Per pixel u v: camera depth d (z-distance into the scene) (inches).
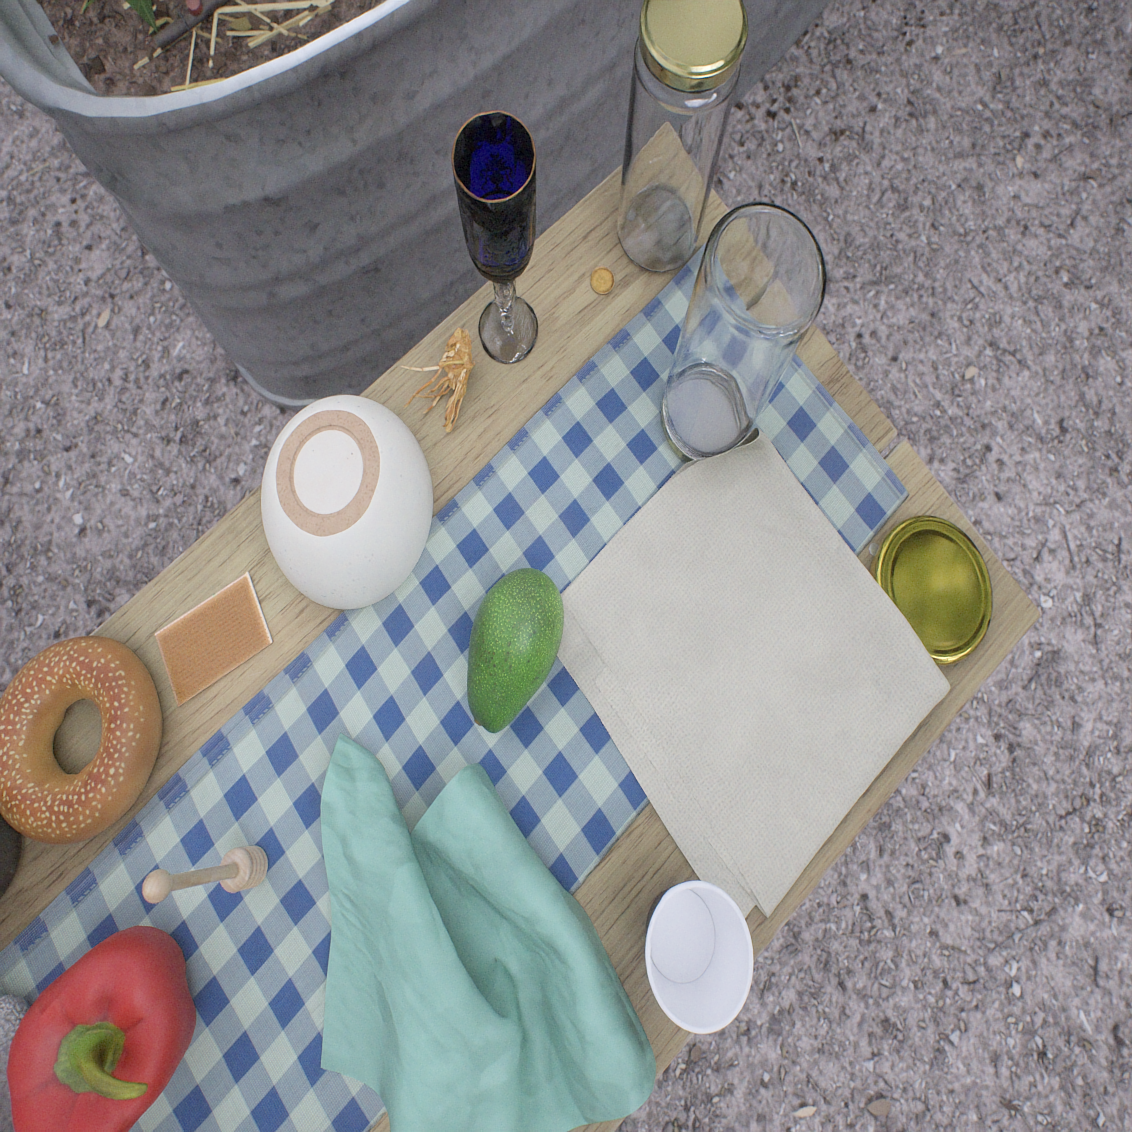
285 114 31.09
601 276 20.01
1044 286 54.56
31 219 54.61
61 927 16.12
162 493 50.03
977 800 46.28
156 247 38.05
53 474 50.23
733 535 18.17
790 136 57.27
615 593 17.88
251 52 32.54
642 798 16.95
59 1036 13.35
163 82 31.99
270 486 16.37
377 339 46.95
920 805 46.16
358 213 37.58
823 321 53.68
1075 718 47.52
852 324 53.66
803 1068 42.78
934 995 43.76
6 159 55.69
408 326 47.46
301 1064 15.60
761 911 16.50
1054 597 49.29
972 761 46.81
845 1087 42.61
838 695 17.43
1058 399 52.53
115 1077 13.48
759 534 18.19
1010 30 59.69
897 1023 43.39
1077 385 52.79
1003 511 50.59
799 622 17.75
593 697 17.32
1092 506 50.76
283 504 16.17
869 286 54.39
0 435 50.80
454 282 46.90
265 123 30.99
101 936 16.08
